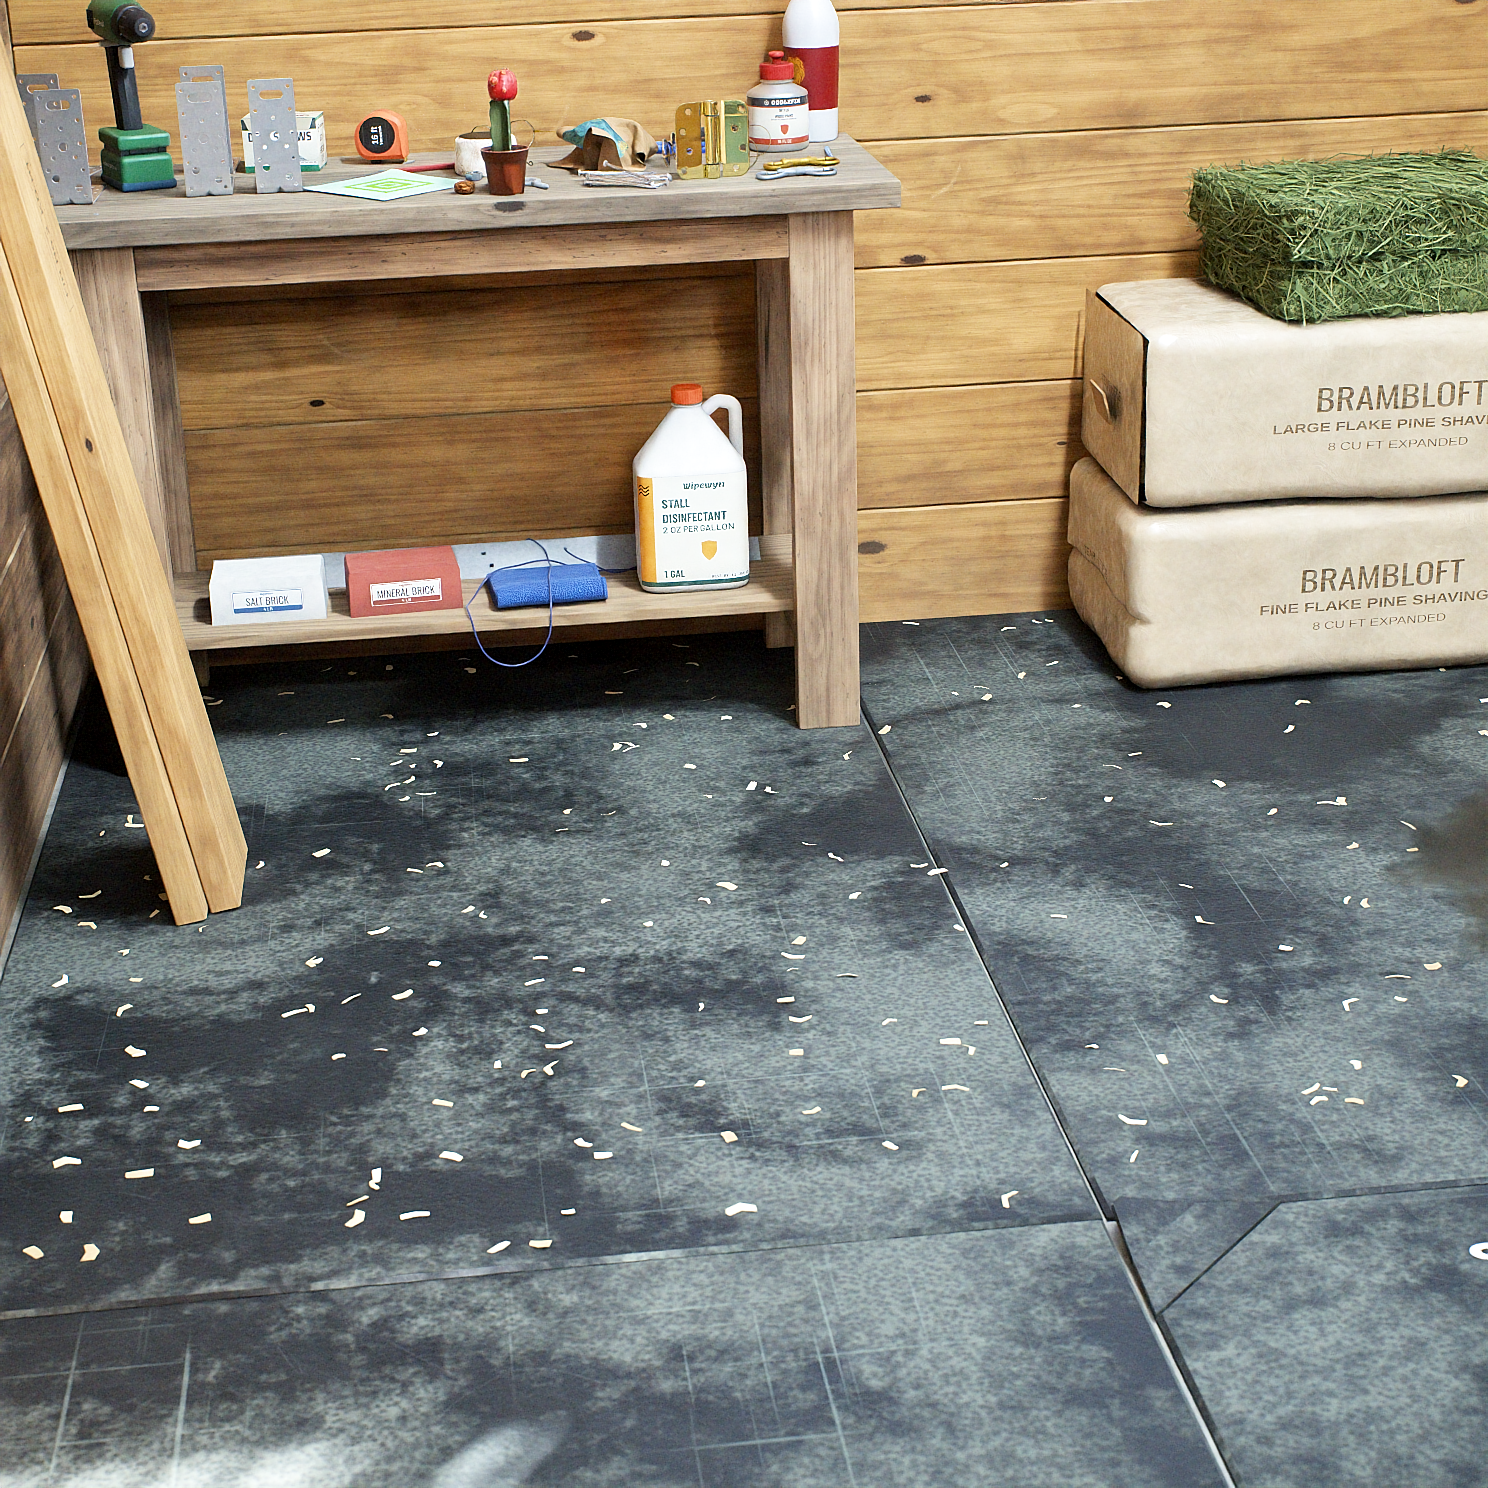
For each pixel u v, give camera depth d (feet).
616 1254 8.250
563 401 13.332
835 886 10.789
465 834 11.409
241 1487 7.213
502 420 13.329
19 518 11.653
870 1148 8.813
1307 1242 8.199
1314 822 11.260
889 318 13.382
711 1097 9.170
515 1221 8.449
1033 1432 7.338
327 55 12.590
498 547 13.022
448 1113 9.120
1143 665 12.700
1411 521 12.609
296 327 13.036
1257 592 12.641
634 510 12.564
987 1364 7.645
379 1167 8.792
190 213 11.238
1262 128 13.262
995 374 13.555
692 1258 8.216
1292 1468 7.156
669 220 11.525
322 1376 7.687
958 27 12.902
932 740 12.288
